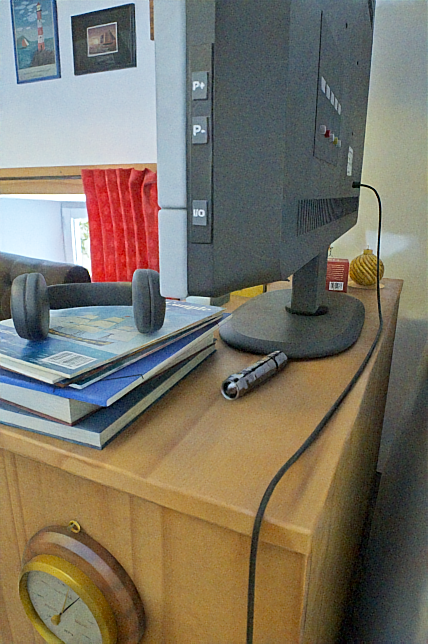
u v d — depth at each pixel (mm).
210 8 320
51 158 1893
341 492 500
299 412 494
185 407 503
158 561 412
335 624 736
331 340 673
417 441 896
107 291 626
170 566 407
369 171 1369
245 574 369
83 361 431
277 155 356
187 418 479
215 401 518
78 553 432
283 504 347
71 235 2475
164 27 334
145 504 399
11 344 477
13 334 510
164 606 426
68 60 1733
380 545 961
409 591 528
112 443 430
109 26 1606
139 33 1577
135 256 1717
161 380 526
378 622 669
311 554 352
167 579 413
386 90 1292
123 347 471
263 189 363
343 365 629
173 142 356
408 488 815
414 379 1440
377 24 1257
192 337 558
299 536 323
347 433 452
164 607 426
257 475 383
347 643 971
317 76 450
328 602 554
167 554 404
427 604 429
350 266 1159
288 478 379
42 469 453
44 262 1691
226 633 398
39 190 1939
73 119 1793
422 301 1399
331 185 632
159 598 426
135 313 501
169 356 495
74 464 413
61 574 423
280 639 371
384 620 626
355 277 1145
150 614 438
